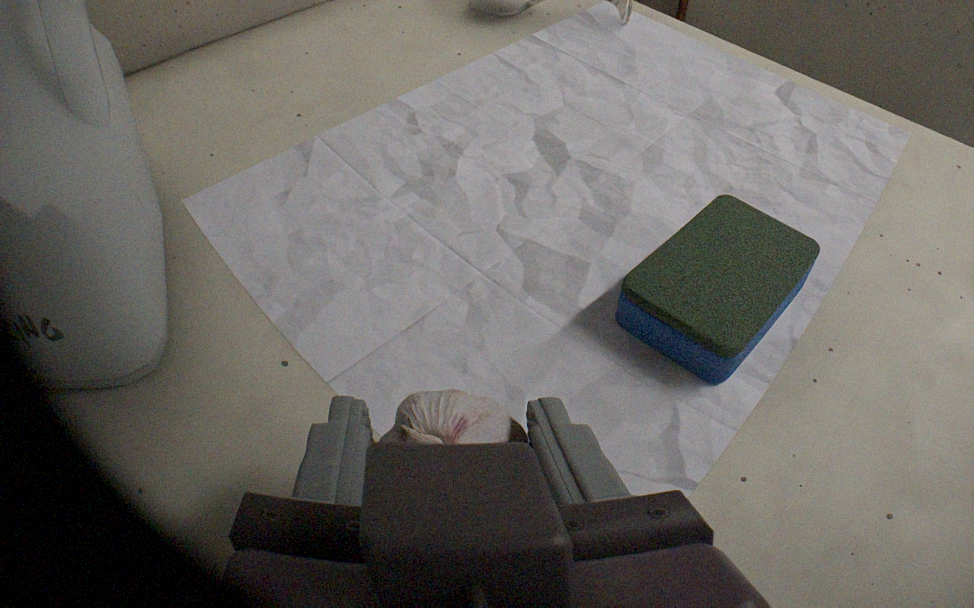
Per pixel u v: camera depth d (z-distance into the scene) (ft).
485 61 1.621
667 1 3.822
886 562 0.596
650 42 1.862
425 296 0.948
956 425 0.827
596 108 1.530
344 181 1.136
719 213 1.117
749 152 1.473
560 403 0.581
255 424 0.633
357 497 0.351
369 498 0.238
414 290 0.953
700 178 1.362
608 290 1.044
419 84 1.478
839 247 1.221
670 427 0.810
